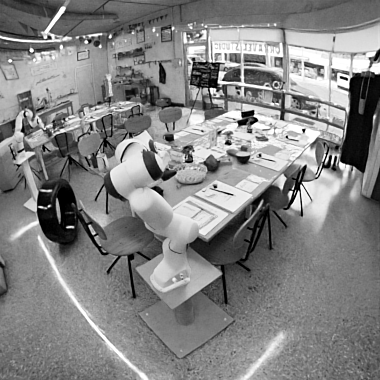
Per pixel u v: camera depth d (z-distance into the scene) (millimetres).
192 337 1395
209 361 1218
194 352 1293
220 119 3024
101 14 4738
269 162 1896
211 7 4668
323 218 2385
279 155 2020
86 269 1947
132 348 1305
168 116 3383
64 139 3079
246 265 1956
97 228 1338
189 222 960
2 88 5764
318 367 1037
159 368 1167
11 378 1062
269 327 1410
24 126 6625
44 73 6733
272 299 1627
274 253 2042
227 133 2158
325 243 2058
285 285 1723
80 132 5731
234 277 1857
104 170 1900
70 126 3466
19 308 1431
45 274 1830
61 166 3933
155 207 779
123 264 2016
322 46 3455
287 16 3535
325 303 1472
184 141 2374
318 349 1133
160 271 1112
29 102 6758
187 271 1129
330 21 3086
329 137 4301
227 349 1296
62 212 2471
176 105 7360
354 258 1801
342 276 1661
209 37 5293
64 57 7079
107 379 1050
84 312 1539
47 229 1880
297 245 2092
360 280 1554
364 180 2822
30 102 6796
